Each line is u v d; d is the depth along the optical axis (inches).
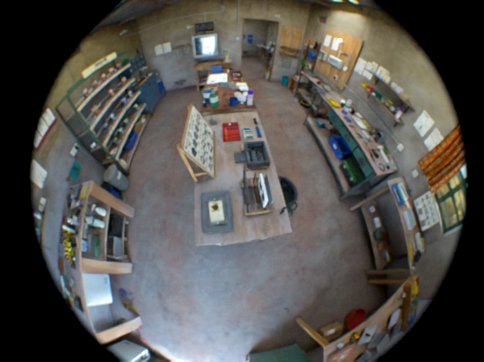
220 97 56.27
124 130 71.01
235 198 35.40
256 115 52.53
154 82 97.96
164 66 102.81
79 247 20.20
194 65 102.75
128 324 23.81
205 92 49.43
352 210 71.60
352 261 56.47
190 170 32.05
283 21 76.92
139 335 26.77
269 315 44.62
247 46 201.41
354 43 44.76
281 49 108.00
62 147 23.41
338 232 65.04
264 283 52.76
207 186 36.54
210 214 32.44
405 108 33.06
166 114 106.76
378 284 46.48
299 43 99.62
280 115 109.69
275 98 124.73
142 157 82.28
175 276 50.82
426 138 26.04
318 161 87.80
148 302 40.82
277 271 55.67
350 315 36.62
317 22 63.21
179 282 49.65
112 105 60.96
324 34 66.01
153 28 57.45
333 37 58.37
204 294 48.33
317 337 23.68
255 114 52.84
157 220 63.18
